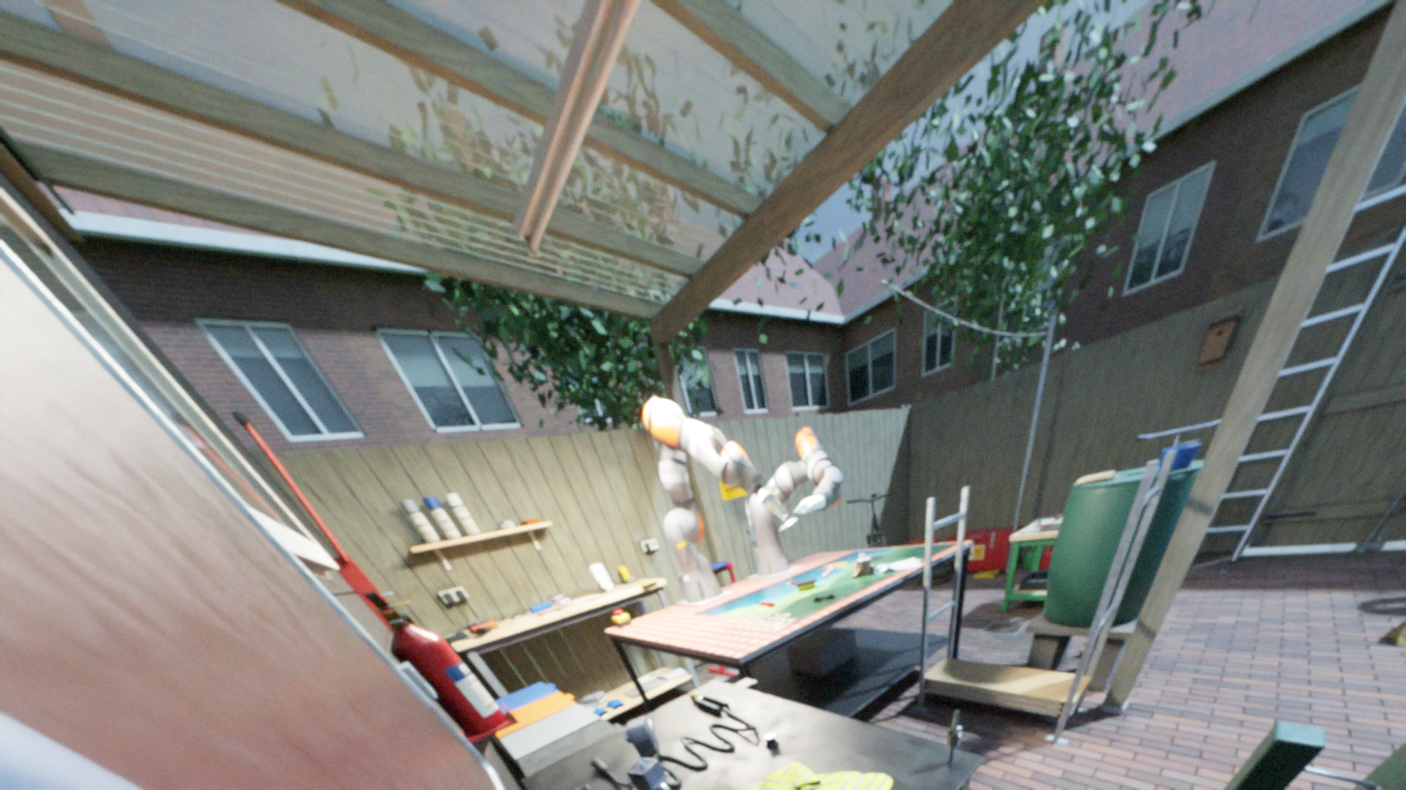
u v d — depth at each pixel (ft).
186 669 0.446
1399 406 8.487
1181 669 6.928
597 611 8.018
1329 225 3.113
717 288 6.791
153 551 0.580
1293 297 3.373
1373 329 8.222
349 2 3.261
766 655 4.402
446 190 4.869
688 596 7.059
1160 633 8.197
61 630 0.333
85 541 0.452
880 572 6.213
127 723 0.324
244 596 0.780
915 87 4.145
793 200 5.387
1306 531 10.218
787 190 5.370
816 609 5.089
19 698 0.263
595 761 2.463
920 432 15.063
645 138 4.792
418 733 1.284
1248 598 8.776
